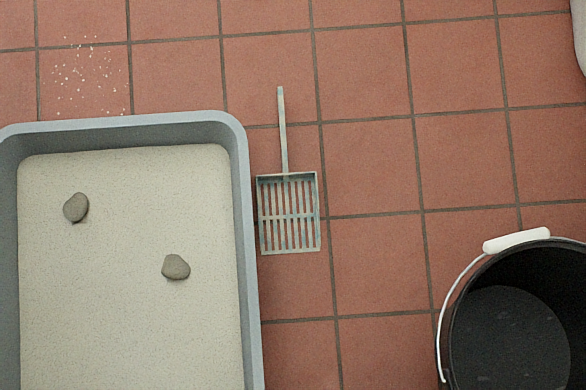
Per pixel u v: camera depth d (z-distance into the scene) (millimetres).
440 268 1400
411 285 1396
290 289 1396
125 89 1449
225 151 1394
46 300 1355
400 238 1408
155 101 1445
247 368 1309
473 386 1367
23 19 1468
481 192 1420
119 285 1355
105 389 1331
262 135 1436
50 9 1471
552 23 1465
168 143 1395
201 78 1452
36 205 1377
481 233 1409
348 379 1373
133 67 1455
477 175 1424
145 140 1379
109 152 1391
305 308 1391
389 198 1419
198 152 1391
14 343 1330
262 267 1401
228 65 1455
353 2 1472
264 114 1442
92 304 1350
